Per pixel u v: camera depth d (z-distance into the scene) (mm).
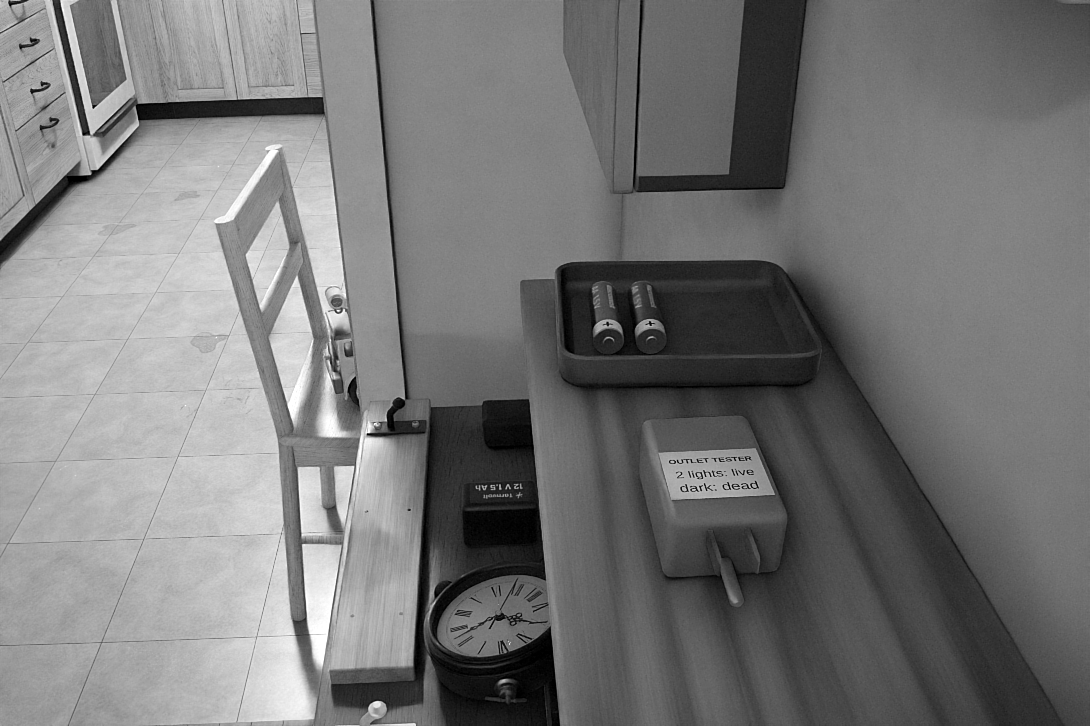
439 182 1180
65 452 2417
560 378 452
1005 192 311
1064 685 285
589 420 423
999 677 300
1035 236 294
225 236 1511
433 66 1108
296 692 1781
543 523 368
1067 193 276
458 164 1170
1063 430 283
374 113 1117
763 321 492
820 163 486
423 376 1319
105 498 2262
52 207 3812
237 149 4380
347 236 1192
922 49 366
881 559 347
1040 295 293
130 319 3012
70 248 3473
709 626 321
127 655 1853
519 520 925
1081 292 272
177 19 4482
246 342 2886
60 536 2147
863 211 432
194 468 2362
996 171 316
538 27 1093
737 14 495
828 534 359
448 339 1292
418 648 833
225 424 2522
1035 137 292
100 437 2472
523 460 1062
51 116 3702
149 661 1841
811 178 500
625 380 439
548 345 478
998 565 324
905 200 388
